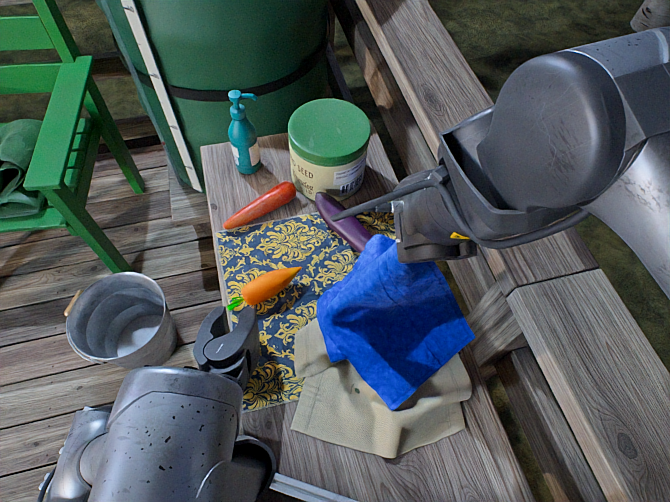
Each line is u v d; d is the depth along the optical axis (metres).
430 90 0.778
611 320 0.559
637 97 0.154
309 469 0.609
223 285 0.751
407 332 0.679
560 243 0.618
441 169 0.276
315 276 0.763
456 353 0.694
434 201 0.306
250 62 0.975
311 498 0.573
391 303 0.613
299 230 0.812
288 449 0.621
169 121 1.119
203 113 1.080
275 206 0.813
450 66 0.814
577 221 0.227
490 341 0.728
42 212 1.285
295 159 0.784
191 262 1.686
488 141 0.218
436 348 0.684
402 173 1.962
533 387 0.690
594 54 0.163
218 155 0.903
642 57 0.161
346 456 0.618
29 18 1.218
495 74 2.335
